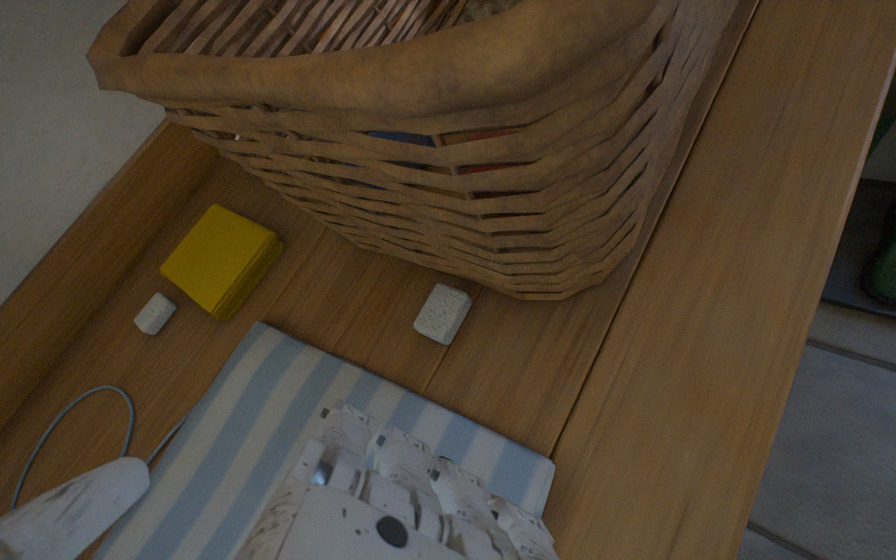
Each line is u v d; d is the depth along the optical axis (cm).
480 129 12.8
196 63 15.8
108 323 46.6
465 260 25.8
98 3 42.3
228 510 28.8
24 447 42.1
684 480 20.4
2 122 39.6
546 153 13.4
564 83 11.0
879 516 79.1
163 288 45.6
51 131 42.5
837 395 89.6
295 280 37.9
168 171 50.0
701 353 22.6
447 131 12.3
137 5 24.9
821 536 80.9
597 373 24.2
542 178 14.2
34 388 46.4
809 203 24.0
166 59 17.3
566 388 24.5
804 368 94.0
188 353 39.0
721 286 23.8
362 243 35.6
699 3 16.6
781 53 29.2
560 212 16.9
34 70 40.2
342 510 6.6
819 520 82.0
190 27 27.5
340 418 11.4
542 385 25.1
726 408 21.1
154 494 29.5
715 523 19.2
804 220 23.7
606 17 8.9
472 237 20.1
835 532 80.4
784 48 29.3
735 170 26.6
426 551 6.9
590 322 25.8
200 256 41.3
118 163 47.6
